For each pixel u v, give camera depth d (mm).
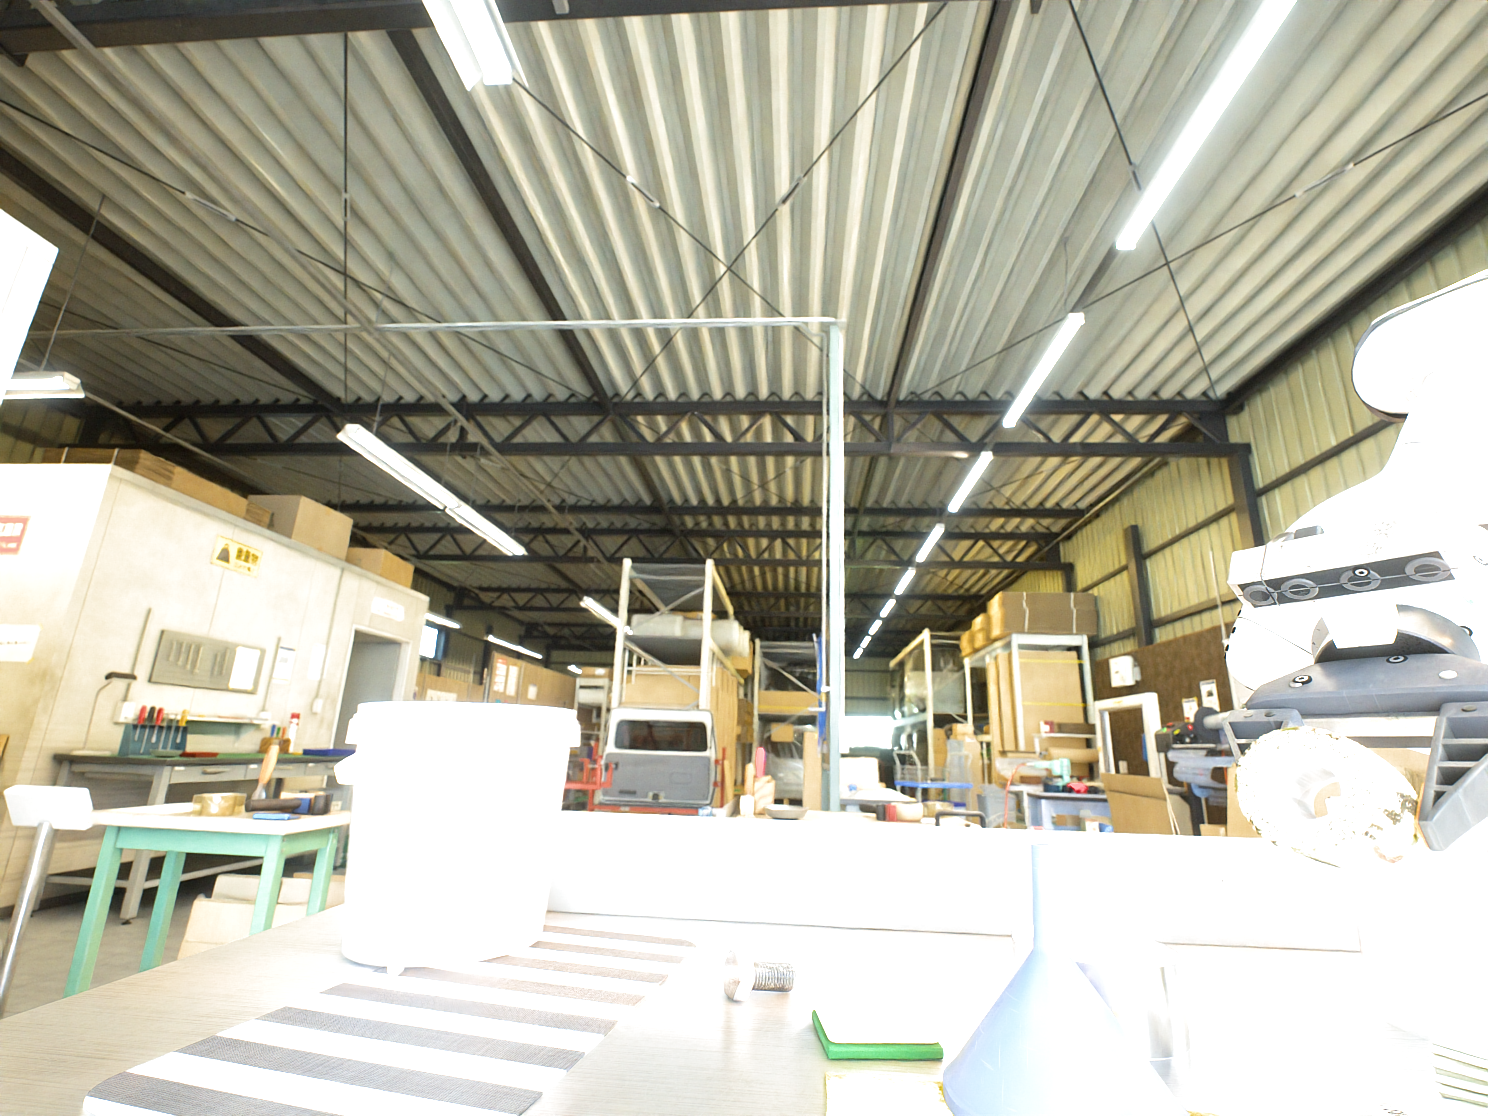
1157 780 2974
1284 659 458
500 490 8315
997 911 676
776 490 8106
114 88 3153
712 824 718
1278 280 4209
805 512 8416
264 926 1676
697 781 6869
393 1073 351
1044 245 3958
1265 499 5268
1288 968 588
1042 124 3256
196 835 1748
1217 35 2801
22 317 2127
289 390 5820
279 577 5422
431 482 4748
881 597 12651
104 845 1752
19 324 2119
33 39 2432
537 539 10164
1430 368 469
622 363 5482
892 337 4872
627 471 7518
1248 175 3392
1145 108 3127
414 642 7368
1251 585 359
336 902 2061
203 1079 336
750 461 7136
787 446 5693
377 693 7100
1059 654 8280
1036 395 5700
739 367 5394
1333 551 332
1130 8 2667
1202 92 3026
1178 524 6485
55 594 3856
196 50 2943
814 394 5813
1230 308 4425
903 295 4411
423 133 3336
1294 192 3538
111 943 3194
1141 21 2759
